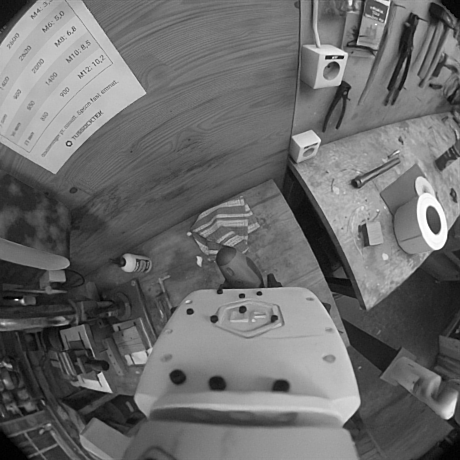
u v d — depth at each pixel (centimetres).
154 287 54.1
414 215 26.8
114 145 21.2
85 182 23.7
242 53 15.5
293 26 11.6
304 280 46.5
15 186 10.3
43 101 7.8
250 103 25.0
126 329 46.7
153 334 48.1
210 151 33.2
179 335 7.2
